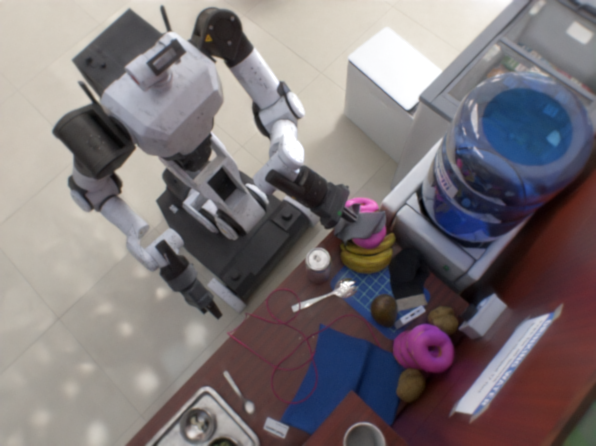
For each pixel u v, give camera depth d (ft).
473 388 2.717
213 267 7.022
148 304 7.456
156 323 7.351
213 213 6.493
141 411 6.936
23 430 6.931
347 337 4.261
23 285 7.667
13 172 8.365
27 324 7.452
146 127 3.629
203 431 4.058
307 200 3.823
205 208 6.716
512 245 6.198
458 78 5.296
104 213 4.457
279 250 7.007
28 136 8.593
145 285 7.559
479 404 2.403
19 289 7.648
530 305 3.048
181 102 3.728
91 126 3.580
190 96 3.757
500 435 1.889
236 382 4.190
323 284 4.436
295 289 4.435
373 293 4.375
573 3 5.610
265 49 8.938
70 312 7.479
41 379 7.161
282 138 3.805
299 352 4.246
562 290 2.679
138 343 7.264
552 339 2.215
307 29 9.039
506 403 2.101
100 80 3.685
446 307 4.172
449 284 4.636
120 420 6.910
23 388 7.130
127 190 8.126
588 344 1.822
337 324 4.309
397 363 4.166
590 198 4.002
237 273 6.704
